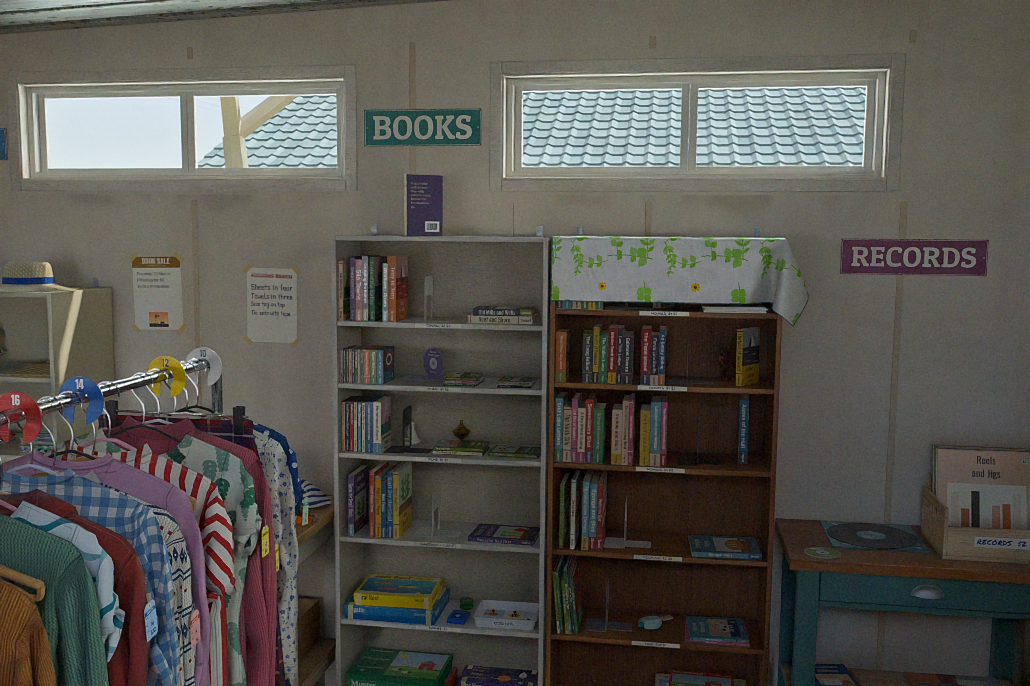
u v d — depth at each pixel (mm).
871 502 3702
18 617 1323
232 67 3909
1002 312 3552
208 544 1887
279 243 3965
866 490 3700
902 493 3680
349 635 3896
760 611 3698
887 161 3553
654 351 3491
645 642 3600
